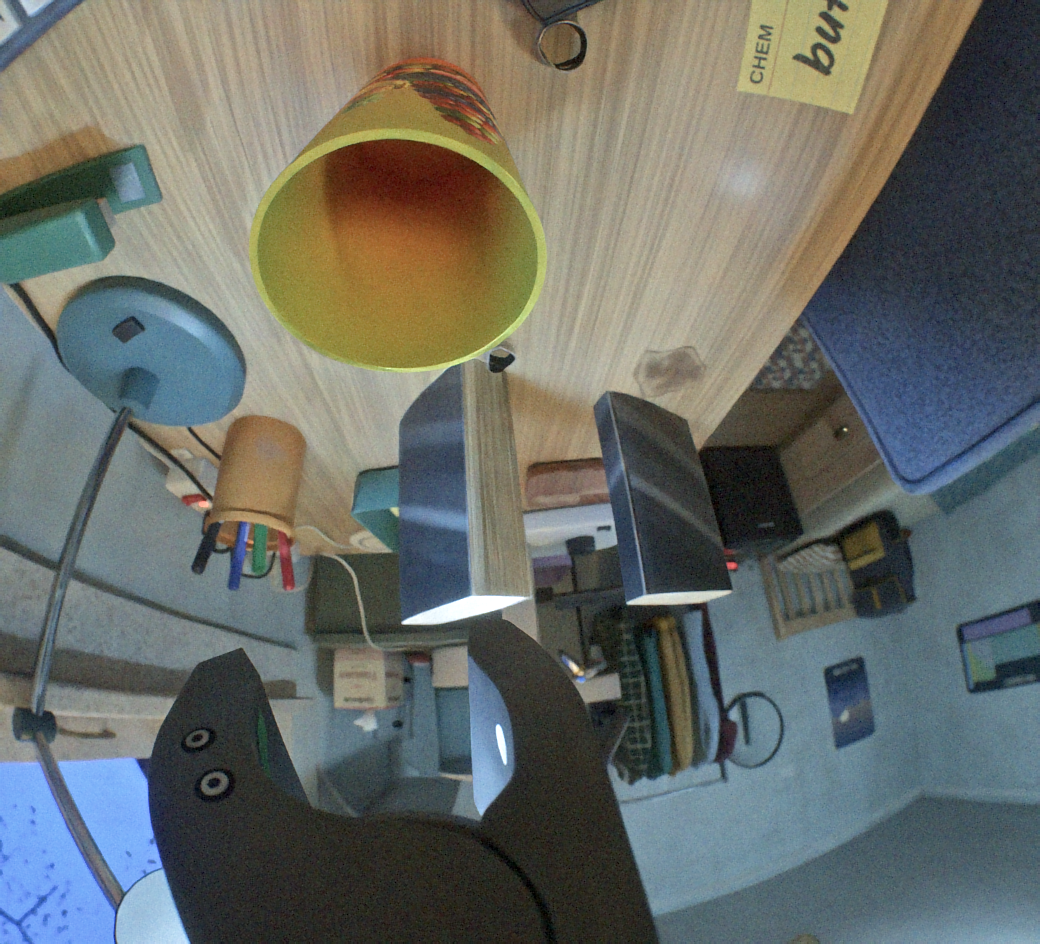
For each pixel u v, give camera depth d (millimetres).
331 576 831
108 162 128
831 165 173
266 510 321
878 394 257
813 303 300
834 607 2123
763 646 2076
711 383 365
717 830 1645
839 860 1386
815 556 1878
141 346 225
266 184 174
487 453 286
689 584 312
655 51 132
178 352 239
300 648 748
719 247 235
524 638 120
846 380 290
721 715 1463
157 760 60
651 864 1578
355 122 77
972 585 1556
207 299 230
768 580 2177
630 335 307
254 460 330
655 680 1510
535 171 190
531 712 84
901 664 2002
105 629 279
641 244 234
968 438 189
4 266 111
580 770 69
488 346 135
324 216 135
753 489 1911
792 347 1373
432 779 1313
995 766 1155
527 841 55
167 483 376
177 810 50
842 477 1607
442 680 797
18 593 190
